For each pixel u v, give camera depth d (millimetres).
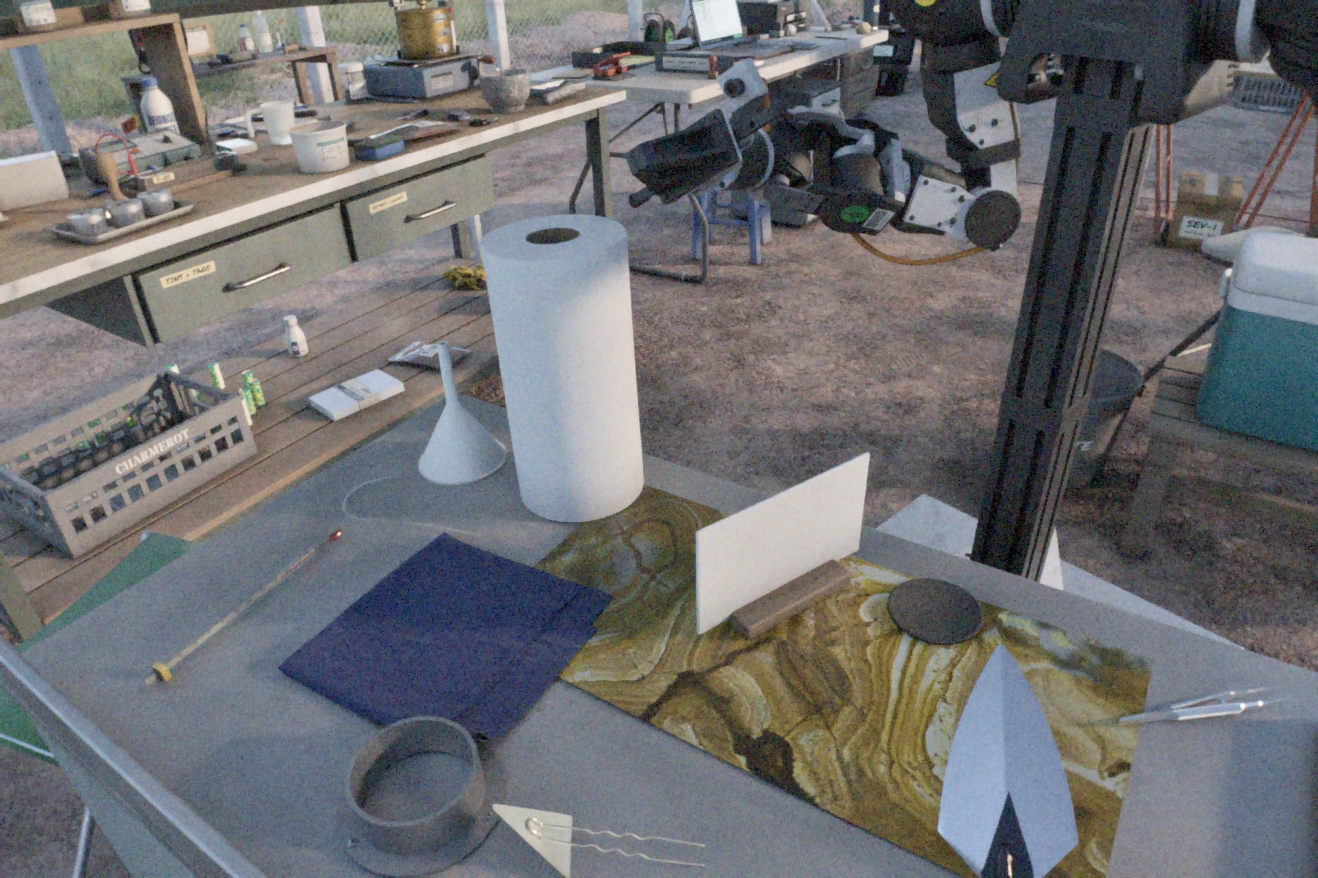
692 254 3458
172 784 508
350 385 2145
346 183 1718
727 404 2461
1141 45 596
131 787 453
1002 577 644
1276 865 435
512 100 2148
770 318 2965
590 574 663
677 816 482
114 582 1196
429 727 514
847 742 519
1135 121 655
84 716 492
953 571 652
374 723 546
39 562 1607
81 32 1727
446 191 1987
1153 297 3023
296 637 615
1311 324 1481
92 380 2758
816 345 2771
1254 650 1577
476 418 879
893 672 566
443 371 757
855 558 667
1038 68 732
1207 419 1665
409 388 2167
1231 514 1936
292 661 583
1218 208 3304
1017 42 663
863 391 2499
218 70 4736
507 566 672
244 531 727
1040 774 451
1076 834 432
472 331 2453
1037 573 935
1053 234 741
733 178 723
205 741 536
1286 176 4366
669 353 2758
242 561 692
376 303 2666
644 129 5665
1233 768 489
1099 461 2013
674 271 3384
